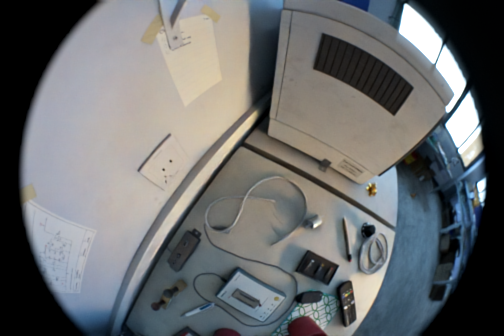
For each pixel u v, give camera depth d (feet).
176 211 0.903
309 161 1.421
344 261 0.924
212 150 1.072
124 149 0.421
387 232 0.992
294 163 1.406
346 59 0.464
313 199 1.225
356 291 0.737
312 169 1.376
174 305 0.710
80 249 0.199
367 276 0.796
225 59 0.653
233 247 1.031
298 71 0.733
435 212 2.799
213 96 0.792
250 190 1.232
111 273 0.410
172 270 0.891
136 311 0.541
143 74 0.319
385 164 0.826
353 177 1.223
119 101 0.293
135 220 0.620
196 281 0.868
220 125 1.056
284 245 1.039
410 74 0.212
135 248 0.659
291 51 0.621
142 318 0.511
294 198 1.232
